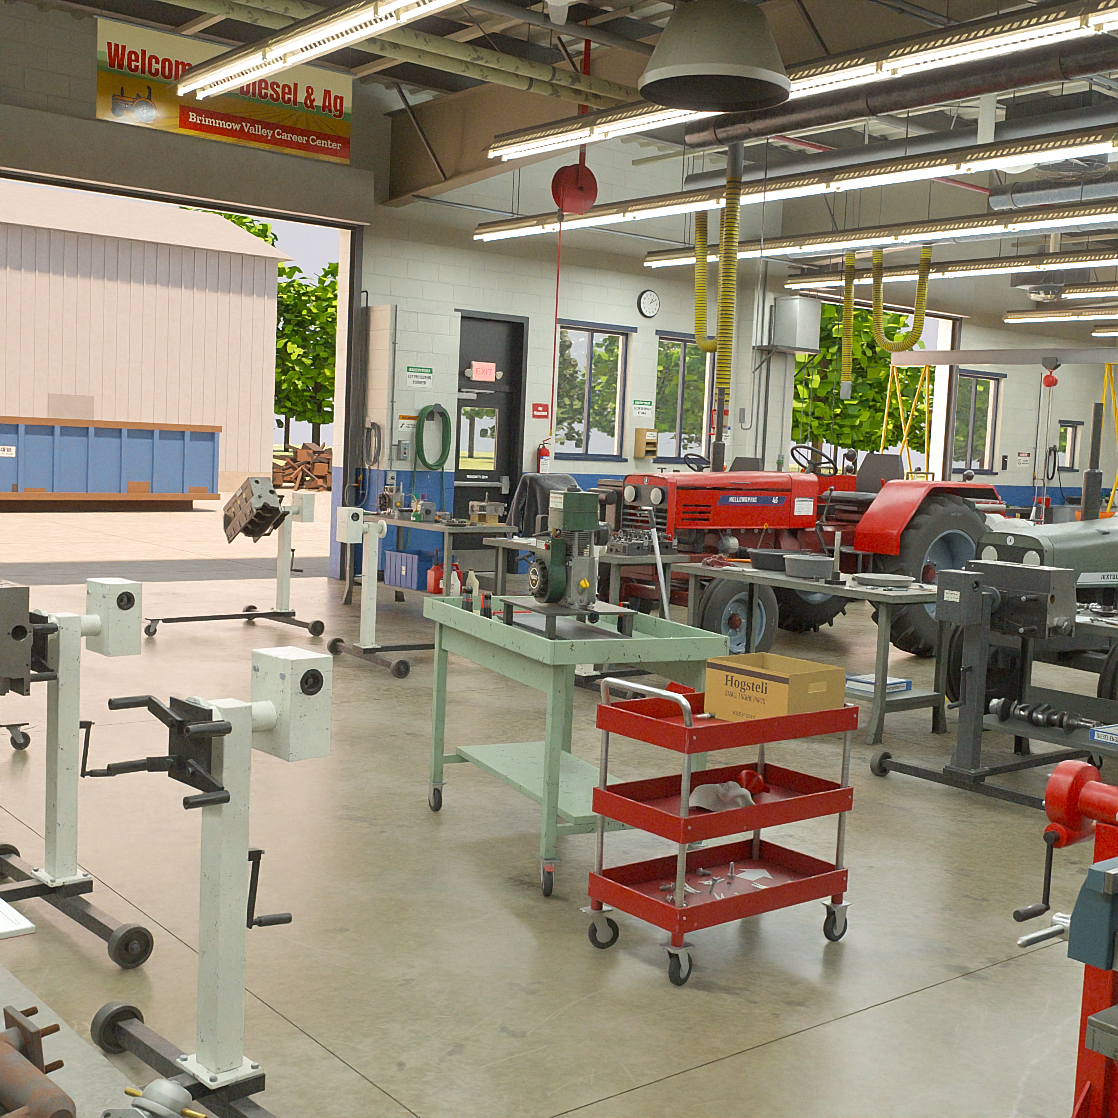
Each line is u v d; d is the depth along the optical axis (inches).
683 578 400.71
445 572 452.89
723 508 403.59
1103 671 294.73
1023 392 882.99
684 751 157.62
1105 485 953.97
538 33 492.01
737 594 382.58
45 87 490.31
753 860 188.44
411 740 283.84
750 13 261.92
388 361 563.60
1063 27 264.16
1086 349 701.55
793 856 184.43
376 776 252.82
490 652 209.54
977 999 161.27
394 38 360.86
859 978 166.08
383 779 250.87
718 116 435.04
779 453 731.59
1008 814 246.46
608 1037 146.36
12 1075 57.79
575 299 648.66
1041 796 245.26
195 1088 120.77
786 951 173.93
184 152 512.08
